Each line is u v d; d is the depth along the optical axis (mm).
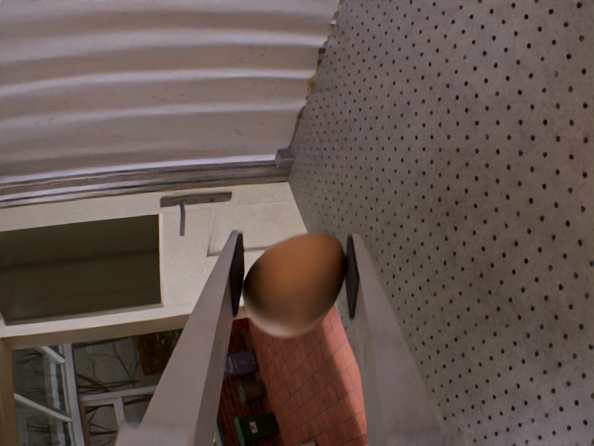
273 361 4170
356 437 2658
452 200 556
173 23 687
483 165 496
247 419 4249
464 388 558
